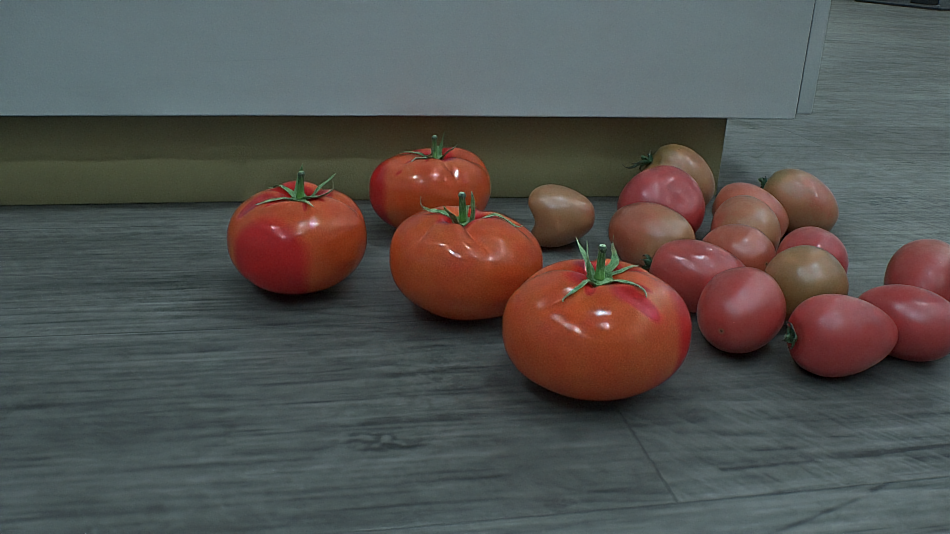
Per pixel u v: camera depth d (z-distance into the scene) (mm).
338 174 727
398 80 677
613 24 694
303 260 499
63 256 587
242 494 350
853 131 1128
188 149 695
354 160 725
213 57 644
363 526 335
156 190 702
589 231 687
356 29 657
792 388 455
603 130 757
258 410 411
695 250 524
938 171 939
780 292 481
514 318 410
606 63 704
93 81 634
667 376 413
